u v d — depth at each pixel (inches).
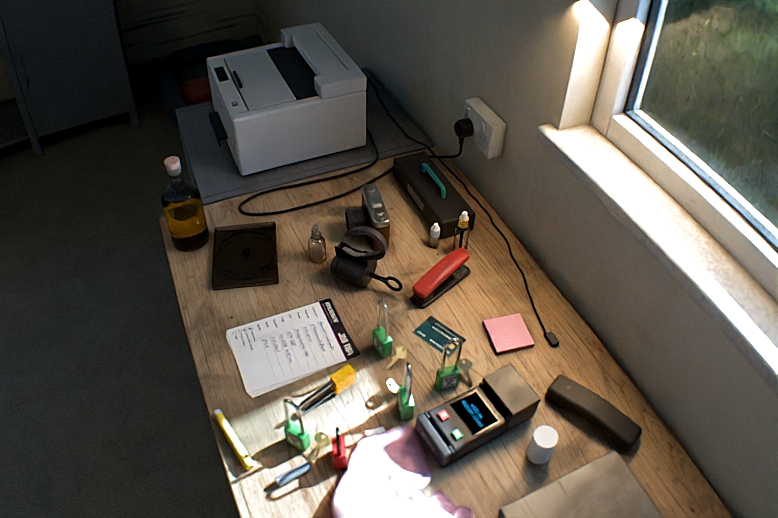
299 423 35.70
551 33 41.28
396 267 49.58
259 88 58.83
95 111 109.23
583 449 38.06
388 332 41.55
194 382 74.79
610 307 43.67
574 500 34.53
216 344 43.57
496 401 40.23
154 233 94.11
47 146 111.57
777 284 31.76
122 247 91.68
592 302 45.69
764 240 33.13
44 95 102.11
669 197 38.83
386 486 34.57
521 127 48.47
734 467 34.22
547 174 46.91
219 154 62.16
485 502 35.50
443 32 55.91
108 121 117.65
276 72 61.20
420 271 49.32
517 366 42.86
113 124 116.80
